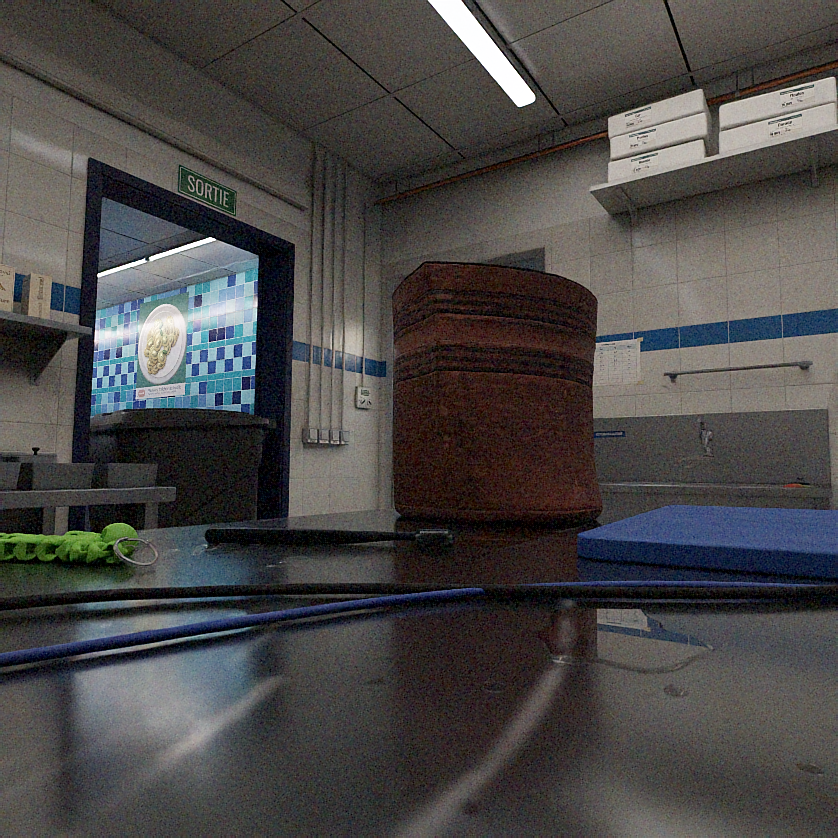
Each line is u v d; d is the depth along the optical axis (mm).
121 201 2473
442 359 599
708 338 2653
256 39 2469
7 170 2008
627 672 173
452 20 2253
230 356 4867
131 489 1590
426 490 643
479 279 613
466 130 3132
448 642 201
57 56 2159
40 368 2029
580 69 2648
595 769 117
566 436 644
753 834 96
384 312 3674
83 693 154
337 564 361
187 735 131
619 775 115
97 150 2265
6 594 272
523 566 358
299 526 591
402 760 120
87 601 248
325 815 101
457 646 197
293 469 3029
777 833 97
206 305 5090
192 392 5108
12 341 1999
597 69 2647
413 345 652
